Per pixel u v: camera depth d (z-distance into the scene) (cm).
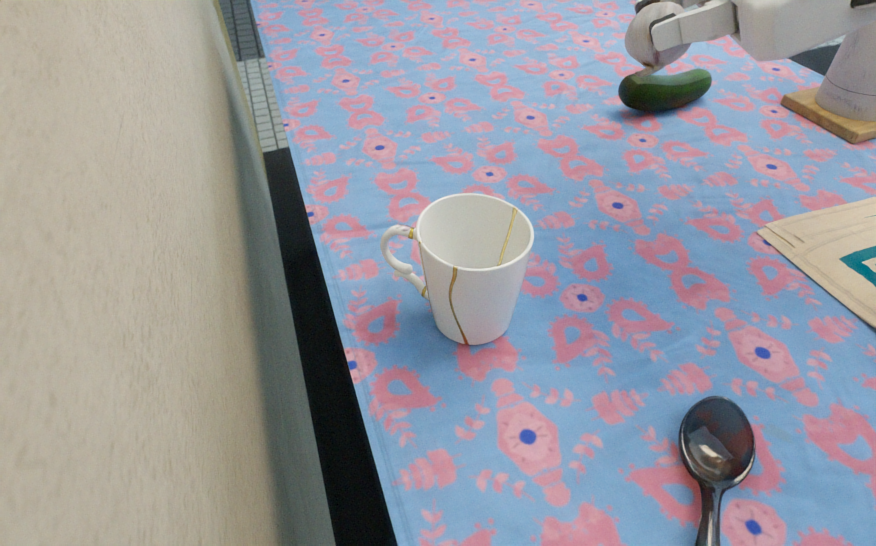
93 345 22.5
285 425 74.8
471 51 88.0
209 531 31.1
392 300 47.3
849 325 44.0
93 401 21.2
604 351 42.7
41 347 18.5
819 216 53.4
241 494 40.6
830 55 261.5
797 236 51.0
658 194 57.9
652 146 65.1
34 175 21.1
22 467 15.9
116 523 20.6
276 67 85.2
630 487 34.6
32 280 19.0
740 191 58.0
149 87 44.6
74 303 21.8
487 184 60.0
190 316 39.3
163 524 24.9
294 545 57.3
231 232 70.6
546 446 36.9
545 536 32.6
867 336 43.1
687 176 60.3
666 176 60.4
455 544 32.3
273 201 182.8
